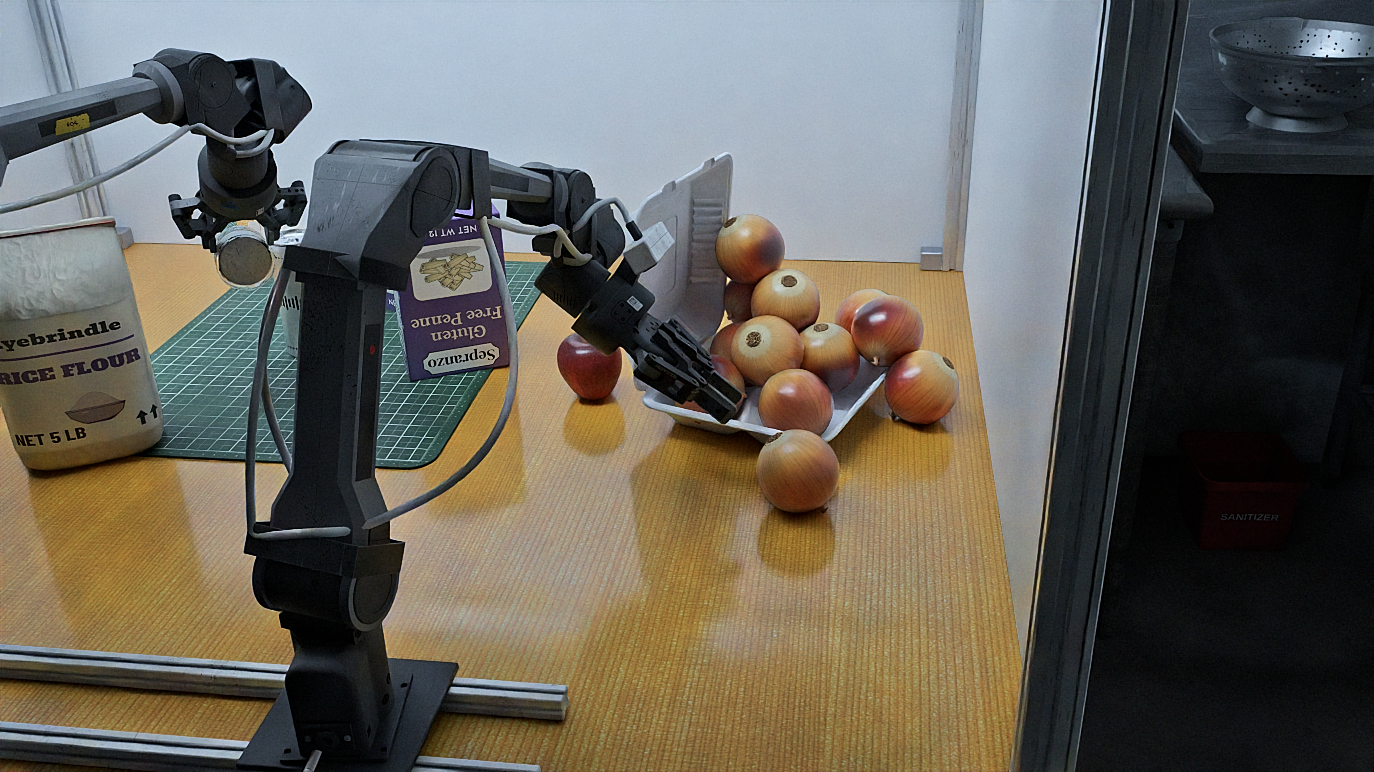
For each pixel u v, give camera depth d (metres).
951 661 1.024
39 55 1.825
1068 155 0.884
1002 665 1.018
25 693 1.017
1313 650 2.332
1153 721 2.174
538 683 0.981
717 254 1.434
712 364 1.228
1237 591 2.500
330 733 0.883
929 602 1.095
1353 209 2.658
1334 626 2.394
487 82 1.784
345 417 0.854
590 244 1.168
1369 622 2.402
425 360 1.498
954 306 1.673
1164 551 2.630
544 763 0.932
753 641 1.053
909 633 1.057
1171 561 2.597
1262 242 2.716
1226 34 2.384
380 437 1.382
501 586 1.132
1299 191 2.656
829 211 1.800
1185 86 2.541
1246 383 2.866
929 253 1.779
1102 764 2.086
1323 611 2.436
